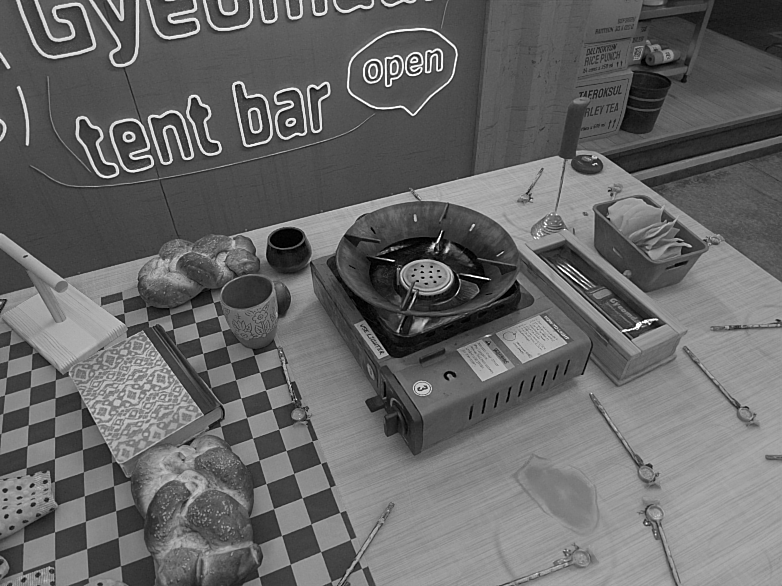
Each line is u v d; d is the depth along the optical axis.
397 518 0.682
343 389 0.830
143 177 1.651
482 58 1.852
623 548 0.649
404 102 1.846
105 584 0.616
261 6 1.478
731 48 3.296
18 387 0.836
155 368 0.817
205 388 0.790
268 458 0.745
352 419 0.790
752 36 4.249
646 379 0.834
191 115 1.595
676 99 2.738
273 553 0.651
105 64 1.422
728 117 2.590
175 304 0.943
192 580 0.578
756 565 0.628
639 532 0.662
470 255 0.929
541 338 0.775
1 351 0.891
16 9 1.269
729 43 3.362
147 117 1.549
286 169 1.828
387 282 0.884
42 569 0.628
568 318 0.803
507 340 0.773
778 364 0.850
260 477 0.724
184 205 1.761
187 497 0.637
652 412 0.790
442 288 0.847
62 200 1.594
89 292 0.996
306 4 1.531
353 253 0.862
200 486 0.657
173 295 0.931
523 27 1.859
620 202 1.012
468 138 2.044
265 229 1.129
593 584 0.620
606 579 0.623
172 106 1.558
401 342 0.768
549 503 0.692
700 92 2.804
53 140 1.484
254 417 0.794
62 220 1.630
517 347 0.763
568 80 2.050
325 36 1.607
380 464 0.737
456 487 0.711
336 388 0.831
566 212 1.160
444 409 0.697
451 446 0.756
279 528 0.673
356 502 0.698
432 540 0.661
